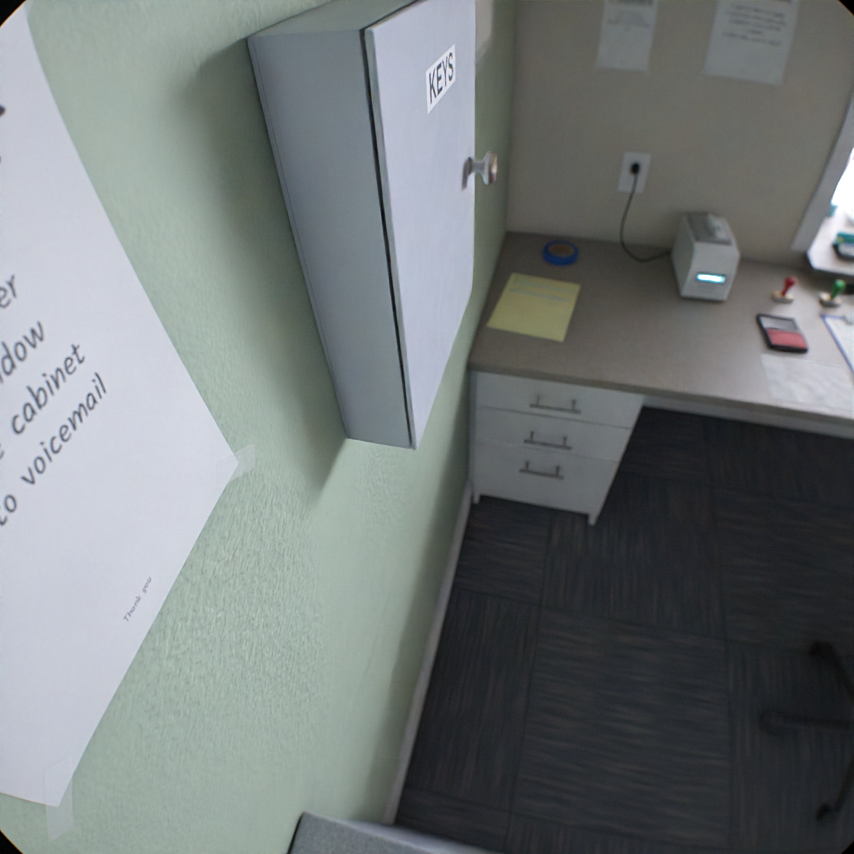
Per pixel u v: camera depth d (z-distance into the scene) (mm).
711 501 1848
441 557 1440
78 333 200
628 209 1587
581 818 1235
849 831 1098
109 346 217
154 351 246
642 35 1215
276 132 302
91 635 226
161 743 291
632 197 1555
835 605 1551
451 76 413
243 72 270
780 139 1303
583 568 1706
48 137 167
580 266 1585
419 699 1358
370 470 639
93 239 198
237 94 270
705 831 1182
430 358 511
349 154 303
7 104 146
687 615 1577
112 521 233
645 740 1349
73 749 218
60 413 197
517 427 1493
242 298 315
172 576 283
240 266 307
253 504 368
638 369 1269
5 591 179
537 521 1833
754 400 1183
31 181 165
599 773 1304
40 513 192
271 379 366
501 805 1269
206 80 243
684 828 1194
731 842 1154
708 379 1235
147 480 254
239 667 380
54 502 199
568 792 1279
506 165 1505
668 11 1155
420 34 319
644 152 1444
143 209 223
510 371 1304
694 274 1395
